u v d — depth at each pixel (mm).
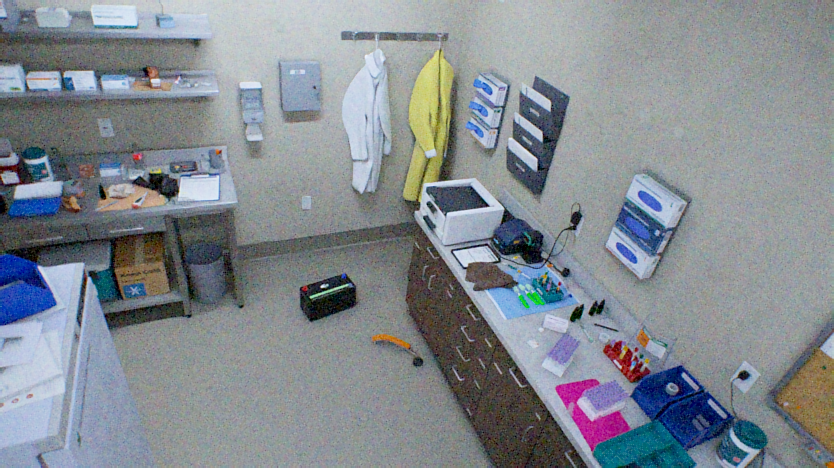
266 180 3527
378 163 3709
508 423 2443
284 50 3068
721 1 1803
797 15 1585
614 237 2348
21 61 2580
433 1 3256
